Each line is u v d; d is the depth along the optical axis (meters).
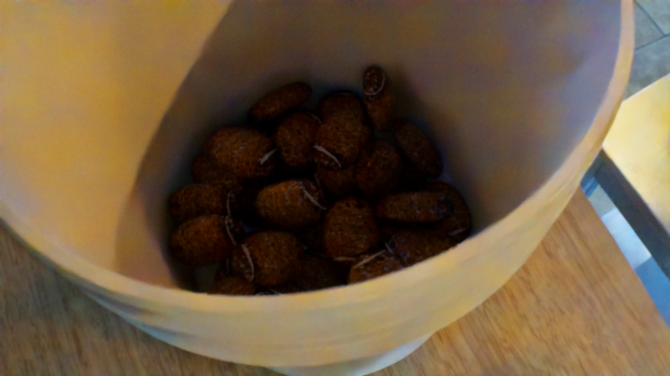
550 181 0.193
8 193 0.215
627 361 0.500
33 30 0.303
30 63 0.302
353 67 0.541
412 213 0.472
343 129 0.504
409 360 0.514
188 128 0.517
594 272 0.536
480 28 0.400
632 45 0.215
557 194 0.191
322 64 0.543
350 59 0.532
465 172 0.531
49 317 0.543
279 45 0.512
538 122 0.343
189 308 0.181
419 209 0.471
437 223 0.507
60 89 0.336
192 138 0.531
